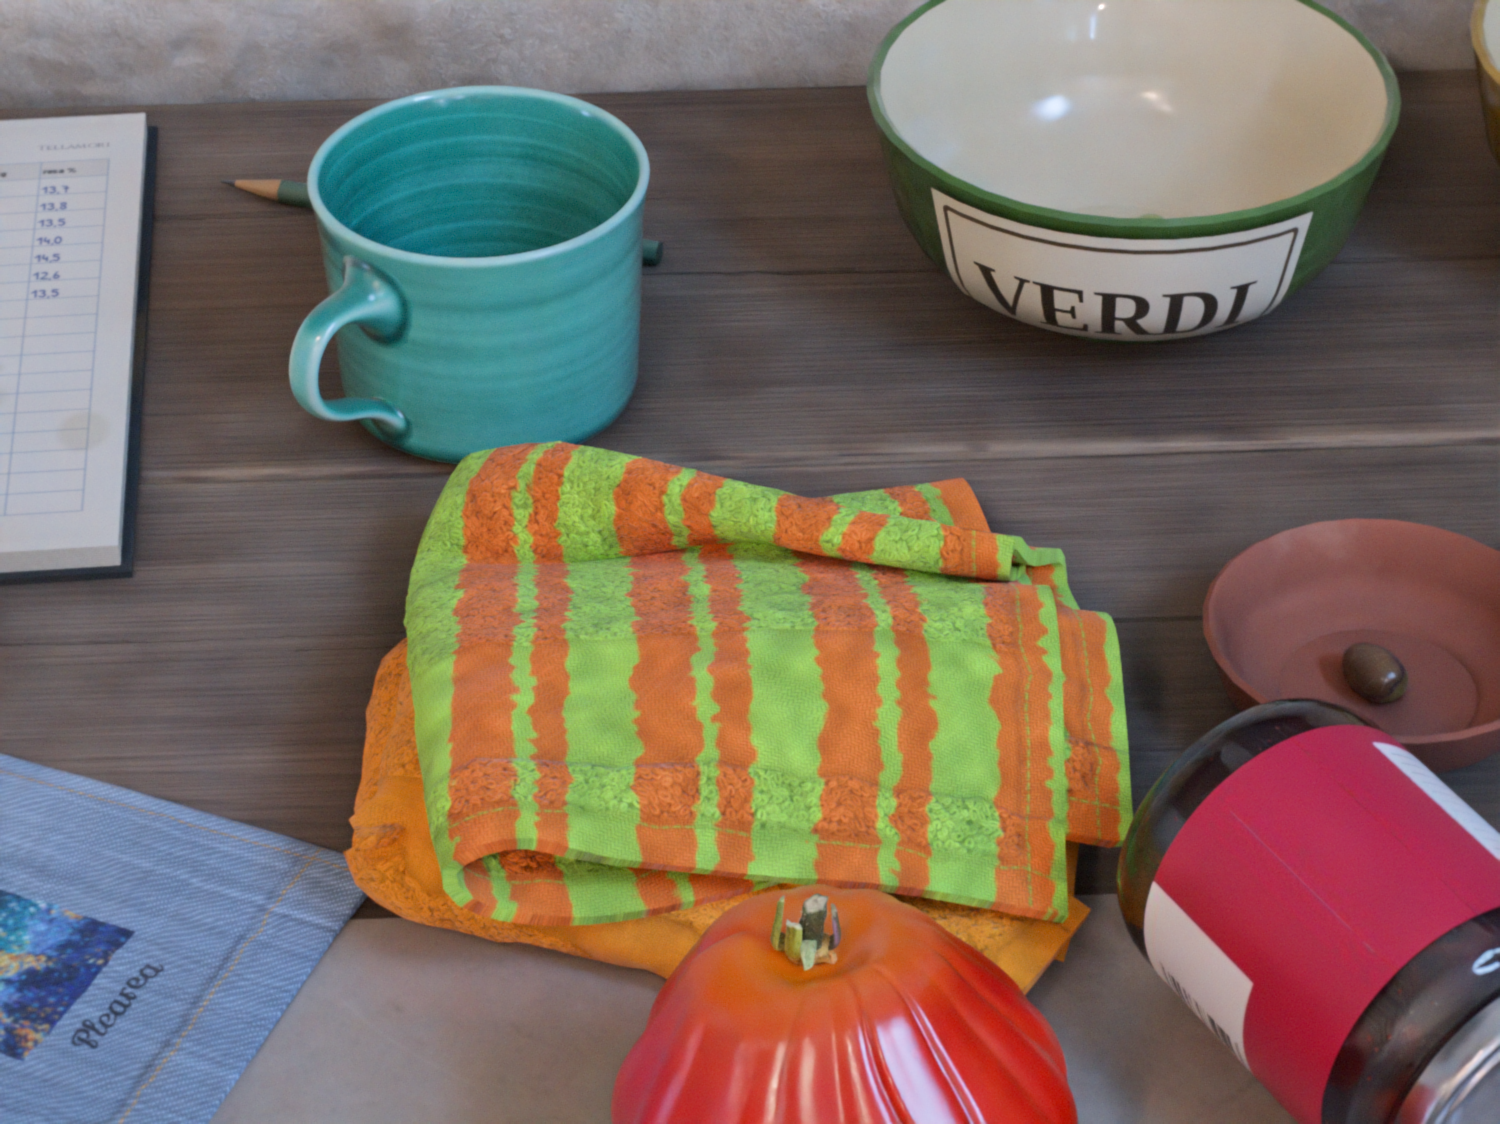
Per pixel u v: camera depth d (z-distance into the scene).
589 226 1.066
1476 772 0.932
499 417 1.020
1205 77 1.135
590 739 0.860
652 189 1.153
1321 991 0.785
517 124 1.061
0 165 1.150
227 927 0.884
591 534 0.958
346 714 0.953
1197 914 0.815
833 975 0.755
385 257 0.992
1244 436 1.047
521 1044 0.856
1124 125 1.141
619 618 0.901
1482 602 0.962
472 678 0.875
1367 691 0.939
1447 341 1.084
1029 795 0.875
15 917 0.888
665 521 0.947
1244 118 1.131
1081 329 1.048
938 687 0.879
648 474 0.947
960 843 0.863
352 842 0.895
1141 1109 0.839
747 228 1.135
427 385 1.016
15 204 1.132
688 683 0.870
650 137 1.177
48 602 0.990
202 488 1.031
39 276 1.100
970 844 0.864
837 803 0.860
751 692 0.869
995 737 0.878
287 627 0.981
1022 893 0.861
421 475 1.039
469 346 1.005
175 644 0.976
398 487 1.030
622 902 0.855
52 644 0.976
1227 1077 0.846
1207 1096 0.842
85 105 1.213
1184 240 1.014
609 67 1.213
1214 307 1.037
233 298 1.106
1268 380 1.069
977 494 1.026
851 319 1.095
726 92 1.199
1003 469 1.035
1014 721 0.882
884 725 0.870
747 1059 0.746
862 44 1.212
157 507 1.024
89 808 0.920
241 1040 0.854
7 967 0.874
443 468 1.039
